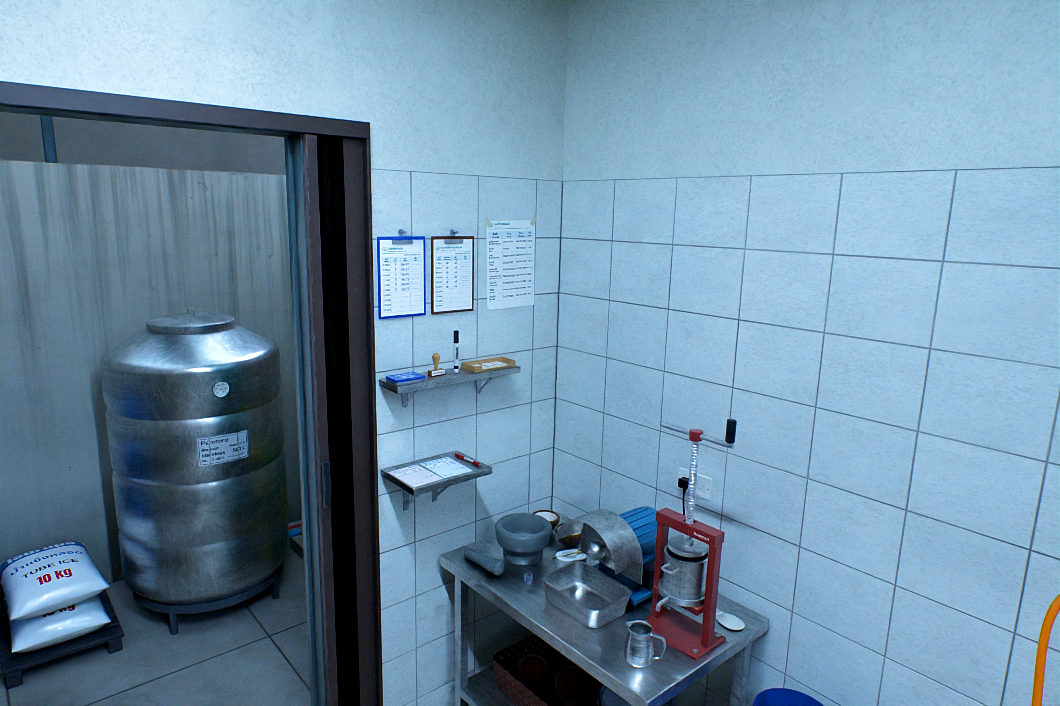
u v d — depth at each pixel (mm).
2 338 2895
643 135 2111
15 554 3058
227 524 2892
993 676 1534
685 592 1794
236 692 2605
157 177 3168
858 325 1674
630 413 2286
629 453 2311
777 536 1914
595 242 2319
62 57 1435
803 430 1817
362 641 2182
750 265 1881
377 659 2214
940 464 1568
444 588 2374
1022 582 1470
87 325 3088
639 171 2139
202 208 3316
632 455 2301
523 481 2536
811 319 1764
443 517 2317
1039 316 1392
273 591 3220
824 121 1680
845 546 1764
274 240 3568
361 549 2120
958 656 1585
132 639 2908
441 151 2068
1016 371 1433
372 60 1877
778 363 1850
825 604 1826
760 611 1985
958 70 1451
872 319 1647
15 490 3017
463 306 2208
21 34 1386
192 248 3318
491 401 2368
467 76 2082
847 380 1711
